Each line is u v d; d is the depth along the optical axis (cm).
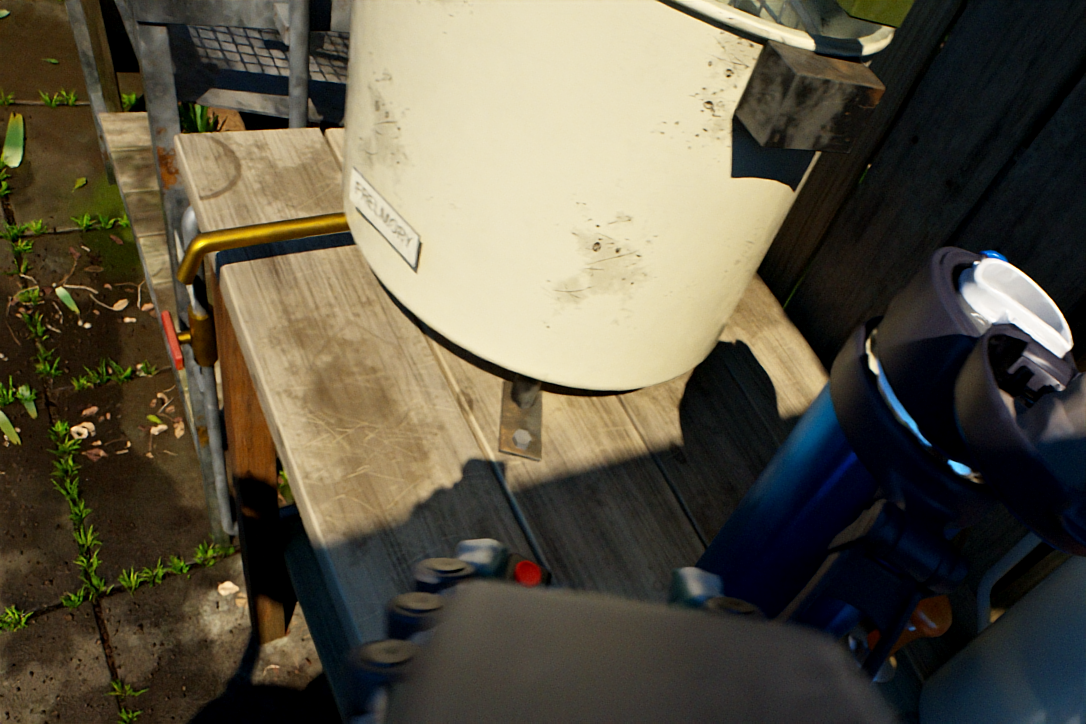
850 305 72.9
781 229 77.4
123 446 131.7
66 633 114.1
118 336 141.7
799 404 69.4
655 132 35.5
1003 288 32.9
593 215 39.4
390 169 42.4
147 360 141.5
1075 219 52.9
